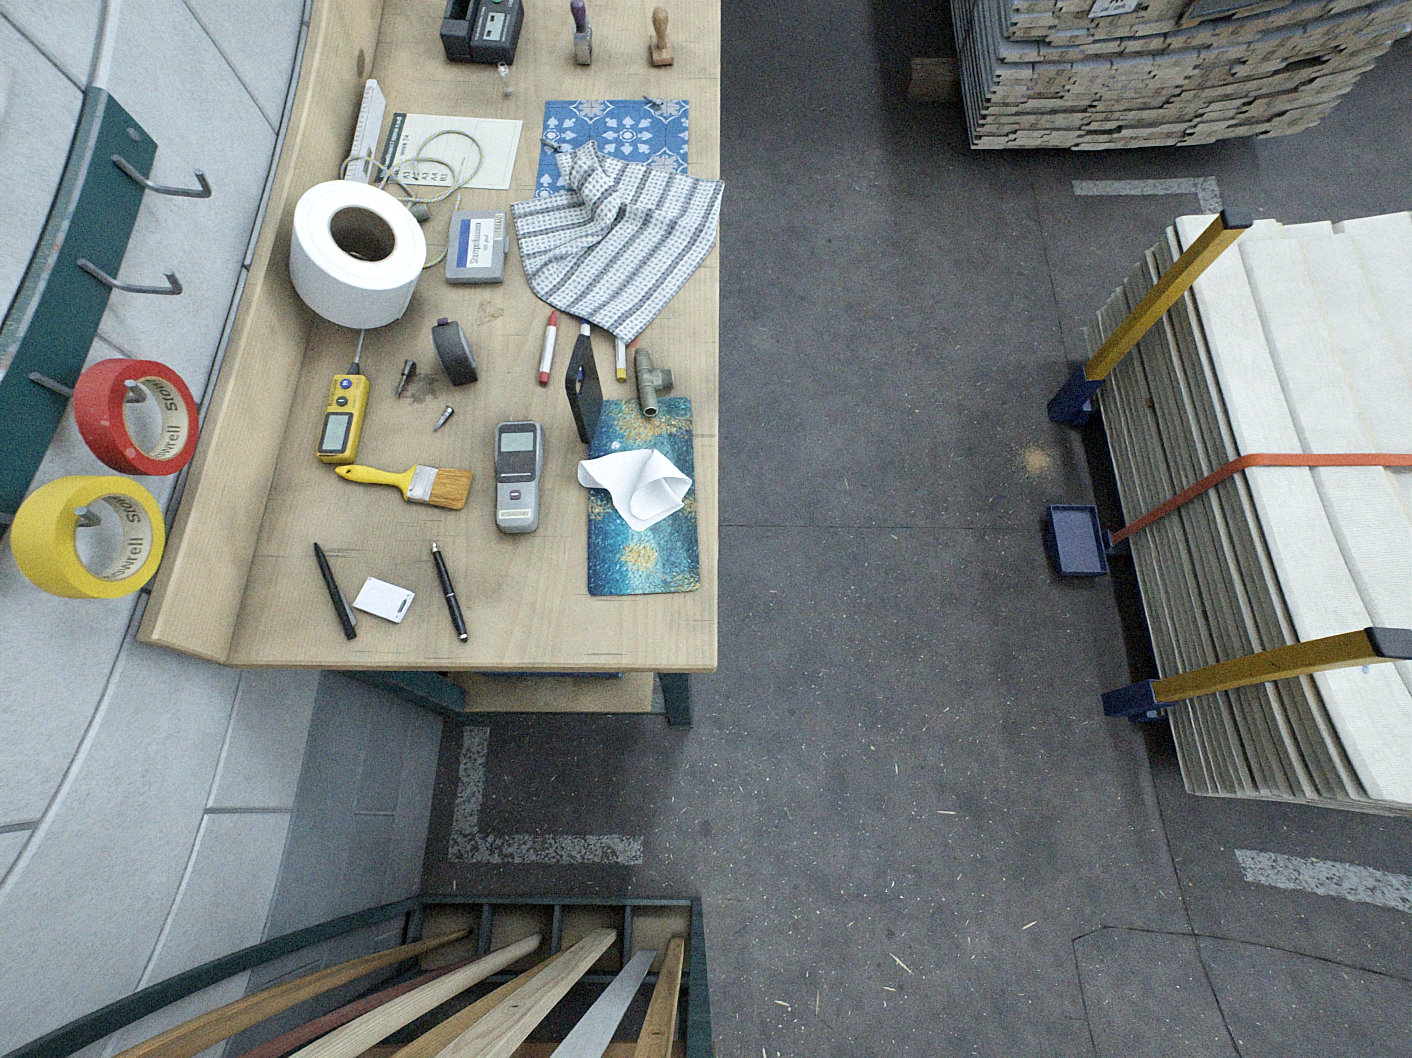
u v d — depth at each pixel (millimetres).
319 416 985
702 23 1280
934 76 2398
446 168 1148
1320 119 2419
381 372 1011
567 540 923
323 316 983
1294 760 1315
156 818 822
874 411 2036
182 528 795
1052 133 2233
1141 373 1754
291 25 1080
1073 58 2028
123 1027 832
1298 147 2386
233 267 928
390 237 970
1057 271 2221
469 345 1001
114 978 807
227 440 856
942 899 1588
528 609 889
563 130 1182
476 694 1542
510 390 1003
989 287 2197
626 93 1216
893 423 2022
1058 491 1951
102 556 739
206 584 824
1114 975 1544
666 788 1664
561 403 997
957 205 2314
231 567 867
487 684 1550
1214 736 1495
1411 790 1211
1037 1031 1506
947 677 1765
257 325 911
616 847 1618
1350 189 2320
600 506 937
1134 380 1778
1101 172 2369
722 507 1923
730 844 1623
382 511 935
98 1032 764
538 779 1669
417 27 1264
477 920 1546
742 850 1619
